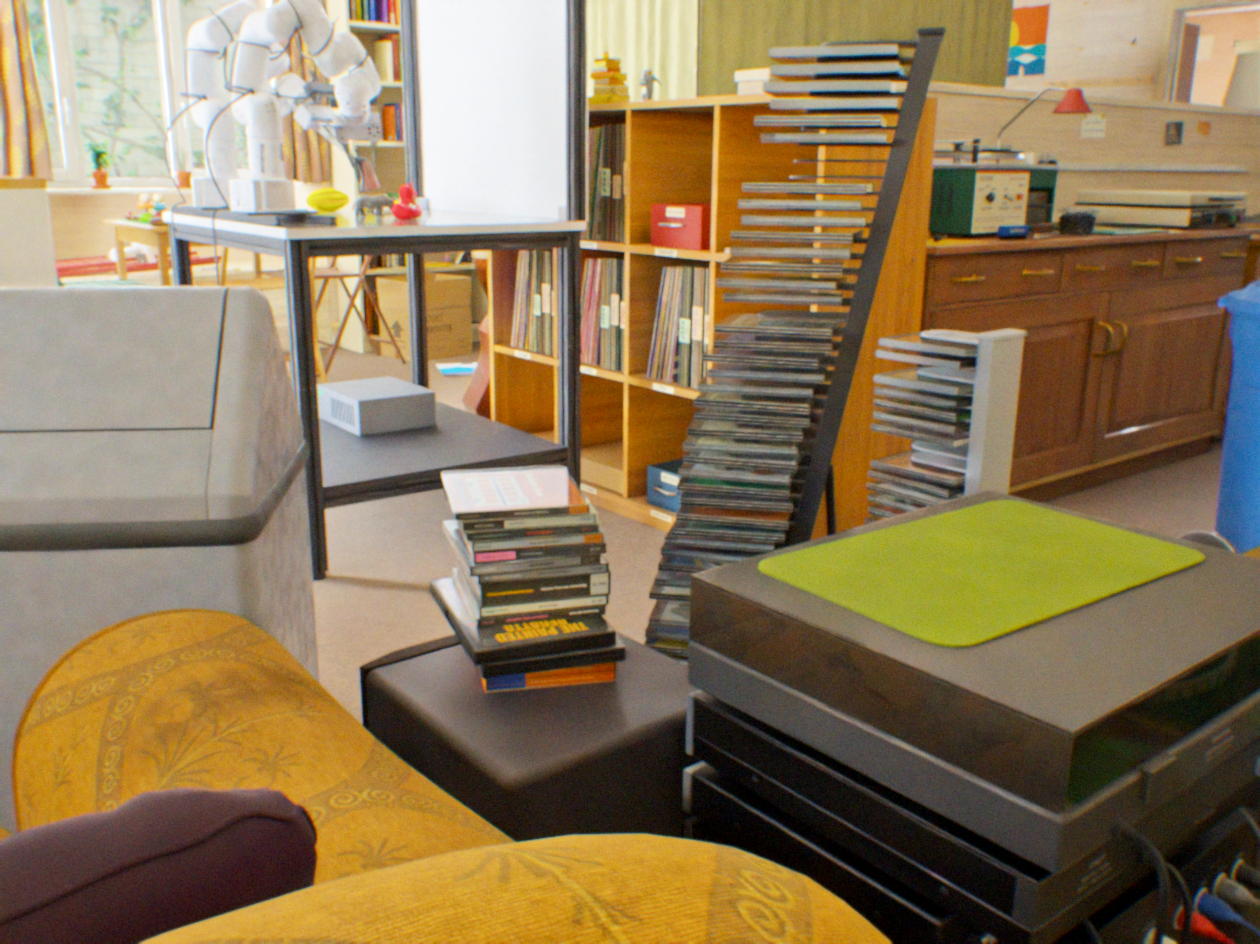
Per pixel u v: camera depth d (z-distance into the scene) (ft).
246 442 3.972
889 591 2.975
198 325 4.138
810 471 4.623
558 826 3.174
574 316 10.027
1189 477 12.364
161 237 15.829
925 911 2.649
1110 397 11.596
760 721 3.064
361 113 9.520
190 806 1.415
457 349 19.735
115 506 3.825
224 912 1.355
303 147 19.252
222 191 9.917
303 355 8.596
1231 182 16.144
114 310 4.135
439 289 19.162
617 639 3.485
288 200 9.133
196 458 3.905
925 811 2.642
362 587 8.939
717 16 13.231
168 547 3.876
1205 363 12.712
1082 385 11.207
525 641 3.347
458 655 3.803
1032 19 27.394
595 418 11.691
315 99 10.147
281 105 10.157
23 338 4.051
